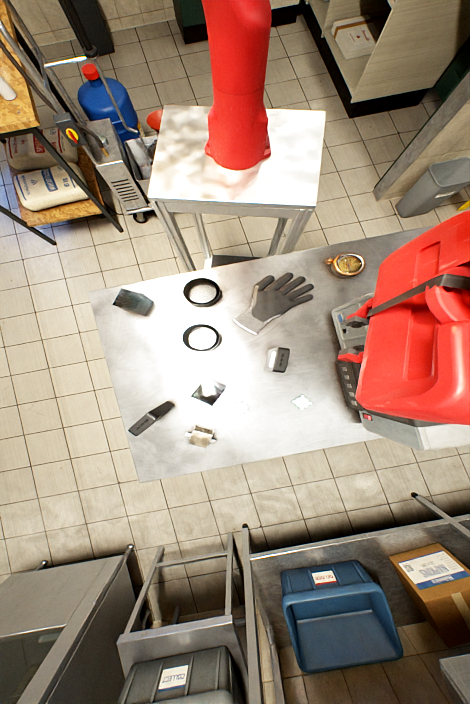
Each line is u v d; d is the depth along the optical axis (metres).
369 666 0.933
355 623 0.984
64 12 1.434
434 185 1.197
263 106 0.429
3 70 0.812
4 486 1.356
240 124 0.432
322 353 0.497
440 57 1.294
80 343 1.436
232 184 0.521
